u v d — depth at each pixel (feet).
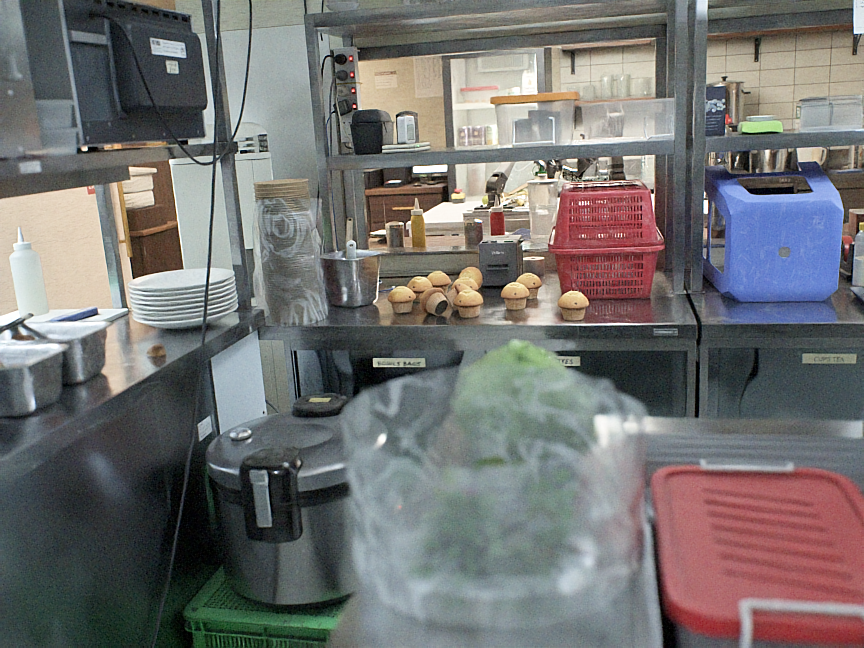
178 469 5.947
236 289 7.332
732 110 16.116
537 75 15.618
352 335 7.293
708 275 8.157
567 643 2.478
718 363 7.011
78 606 4.830
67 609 4.733
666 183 8.633
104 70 5.542
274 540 5.551
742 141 7.315
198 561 6.223
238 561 5.878
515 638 2.517
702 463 3.528
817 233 6.954
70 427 4.748
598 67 17.336
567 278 7.676
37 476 4.494
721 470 3.504
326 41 9.238
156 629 5.554
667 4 7.653
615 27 8.650
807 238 6.982
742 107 16.242
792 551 2.862
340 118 8.678
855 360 6.729
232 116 9.673
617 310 7.247
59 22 5.103
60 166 4.829
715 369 7.028
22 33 4.553
